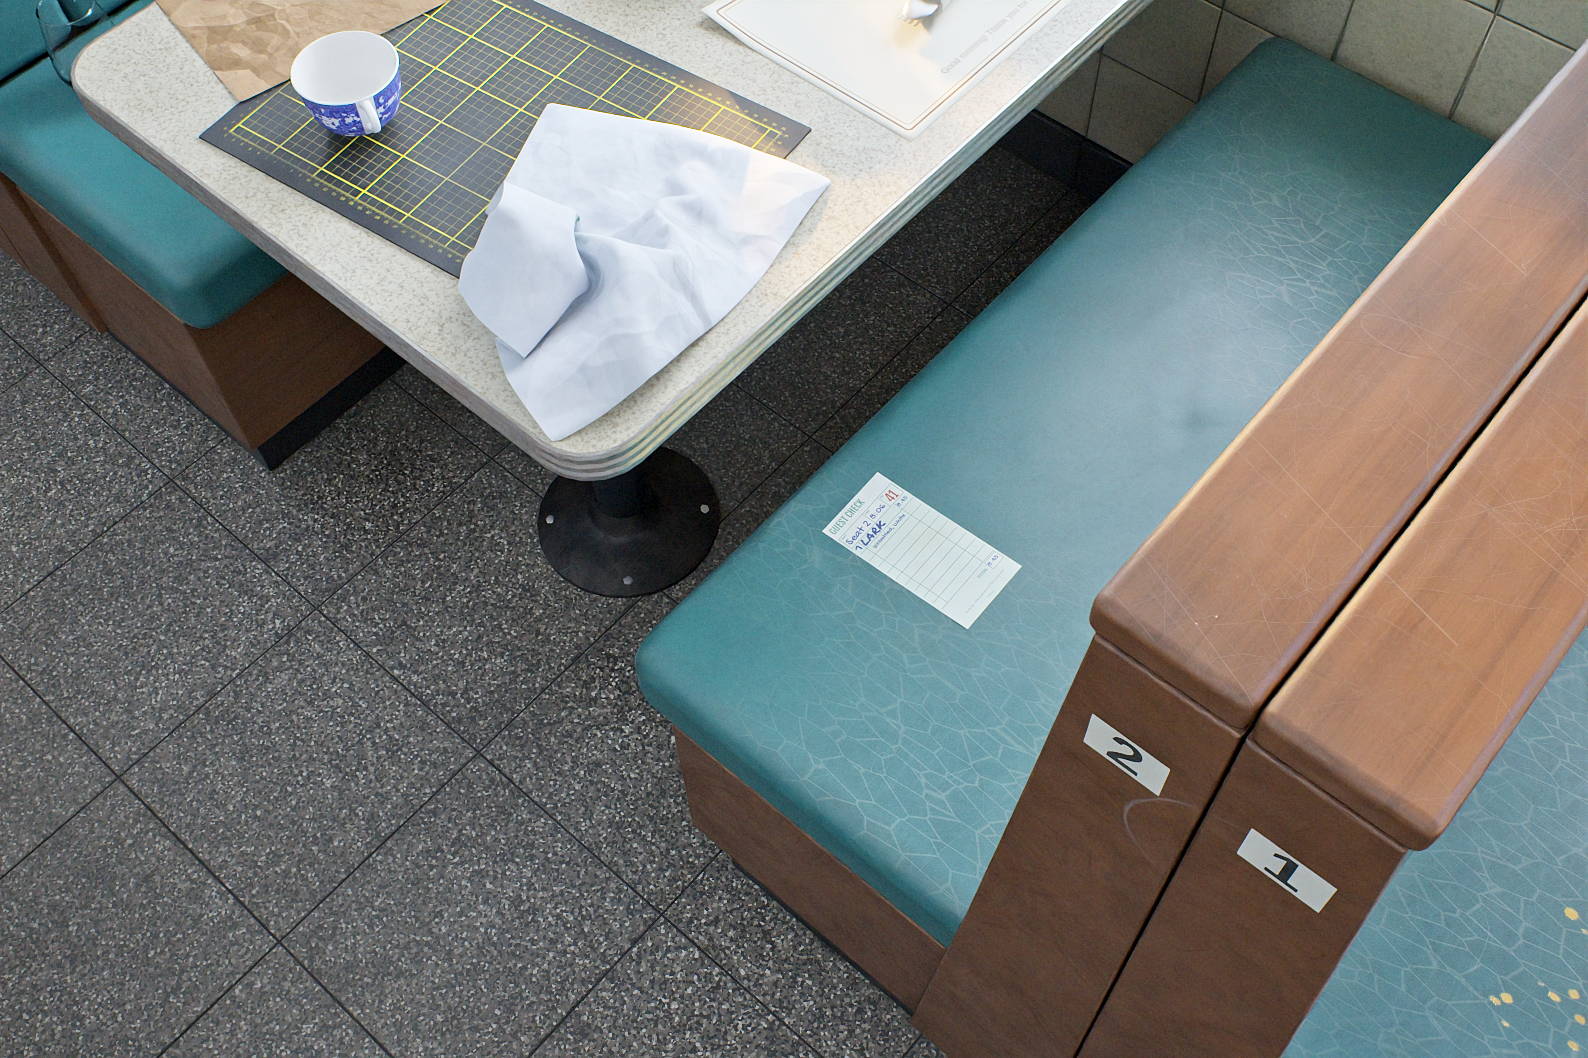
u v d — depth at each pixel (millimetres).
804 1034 1684
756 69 1404
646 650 1427
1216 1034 1030
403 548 2028
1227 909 890
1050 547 1467
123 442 2130
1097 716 840
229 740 1887
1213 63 2002
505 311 1191
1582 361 831
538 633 1956
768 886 1659
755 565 1464
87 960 1747
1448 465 804
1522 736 1352
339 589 1999
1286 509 786
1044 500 1495
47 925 1769
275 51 1430
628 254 1202
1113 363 1581
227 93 1405
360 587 1998
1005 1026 1356
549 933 1750
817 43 1420
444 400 2155
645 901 1769
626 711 1895
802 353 2184
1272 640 747
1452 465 814
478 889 1780
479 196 1325
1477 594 757
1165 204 1696
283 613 1980
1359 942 1260
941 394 1566
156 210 1729
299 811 1836
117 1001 1721
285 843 1815
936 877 1301
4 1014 1717
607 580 1980
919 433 1541
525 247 1185
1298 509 786
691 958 1731
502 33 1435
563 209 1221
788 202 1302
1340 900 792
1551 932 1261
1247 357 1581
